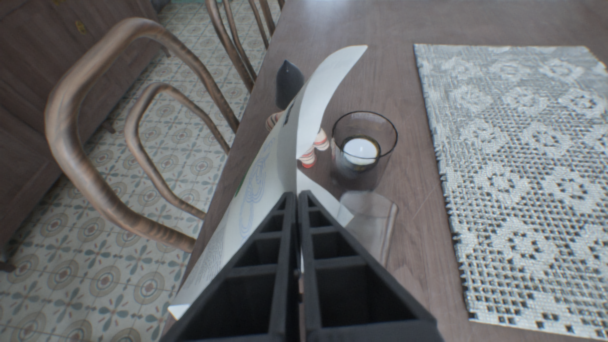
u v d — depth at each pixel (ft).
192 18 7.428
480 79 1.381
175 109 5.177
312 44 1.684
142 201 3.980
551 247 0.854
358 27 1.770
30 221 3.905
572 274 0.816
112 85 4.651
